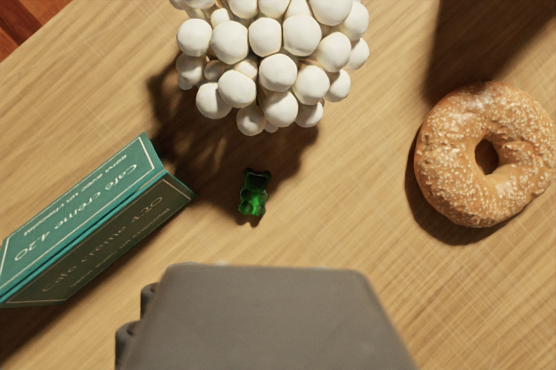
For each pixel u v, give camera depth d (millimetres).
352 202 355
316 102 279
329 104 349
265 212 344
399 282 363
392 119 355
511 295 374
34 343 334
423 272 365
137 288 340
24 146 326
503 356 377
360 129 353
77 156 330
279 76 262
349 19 278
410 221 361
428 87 357
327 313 69
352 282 79
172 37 333
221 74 280
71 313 336
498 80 363
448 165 333
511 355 377
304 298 73
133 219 295
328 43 272
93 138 331
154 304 70
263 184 337
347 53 275
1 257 304
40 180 328
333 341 62
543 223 374
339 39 273
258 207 338
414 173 360
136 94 332
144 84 332
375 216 358
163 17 331
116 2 327
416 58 354
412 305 366
